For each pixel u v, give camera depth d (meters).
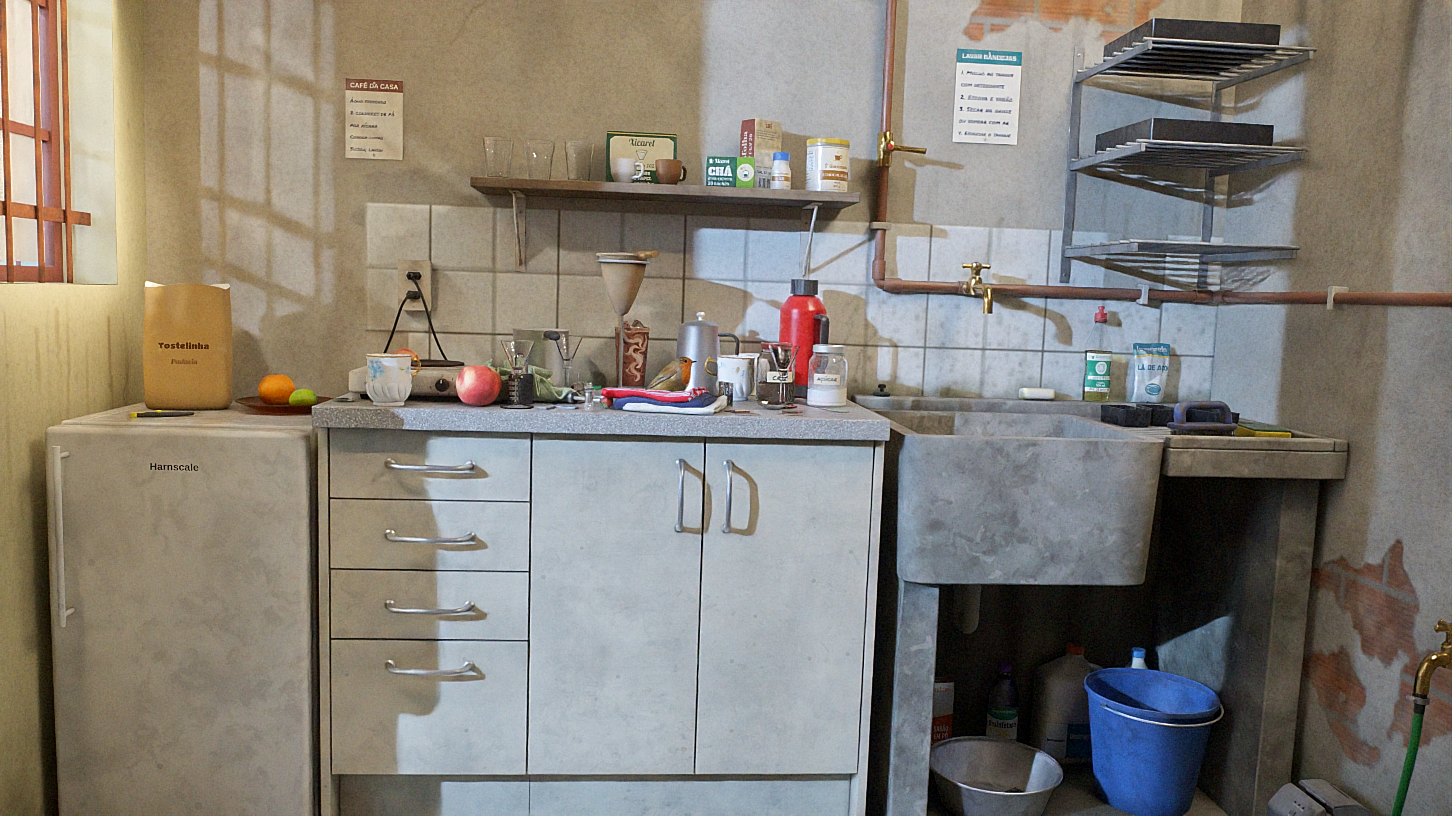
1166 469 2.173
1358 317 2.185
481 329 2.577
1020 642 2.771
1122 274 2.687
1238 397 2.615
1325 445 2.187
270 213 2.509
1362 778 2.135
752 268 2.612
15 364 1.969
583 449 2.105
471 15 2.497
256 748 2.100
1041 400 2.666
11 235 2.016
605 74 2.535
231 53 2.464
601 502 2.120
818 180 2.439
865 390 2.667
